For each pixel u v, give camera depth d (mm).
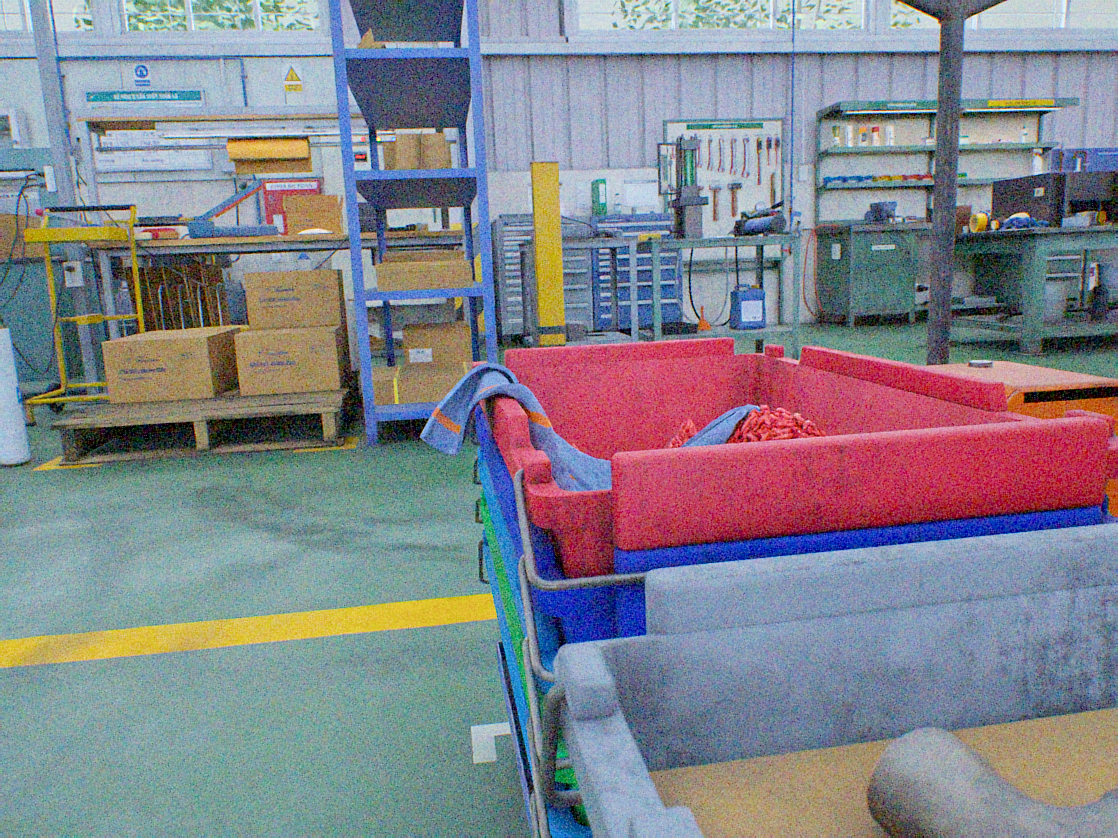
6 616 1627
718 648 335
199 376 3402
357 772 1072
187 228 4831
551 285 4432
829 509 464
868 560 344
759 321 5015
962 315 7901
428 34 4112
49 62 4150
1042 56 7805
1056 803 294
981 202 7778
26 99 6478
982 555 350
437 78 3198
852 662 345
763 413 697
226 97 6625
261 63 6673
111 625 1563
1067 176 4790
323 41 6727
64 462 2954
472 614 1544
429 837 943
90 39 6484
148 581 1785
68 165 4273
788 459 454
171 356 3371
